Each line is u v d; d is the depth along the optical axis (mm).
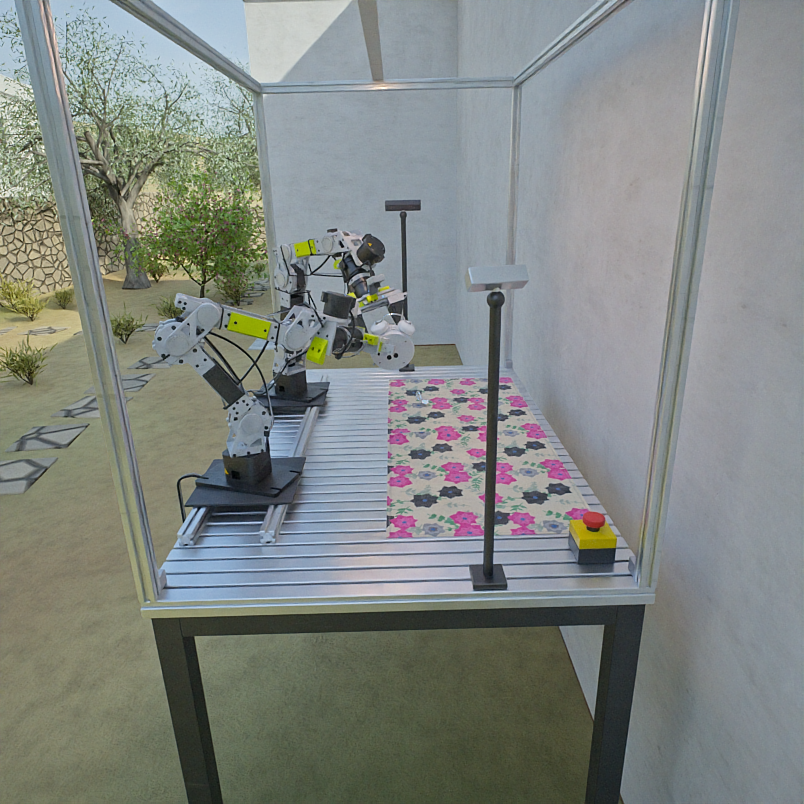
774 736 919
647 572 1031
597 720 1195
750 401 960
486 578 1061
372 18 1253
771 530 913
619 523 1561
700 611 1141
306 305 1360
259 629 1074
